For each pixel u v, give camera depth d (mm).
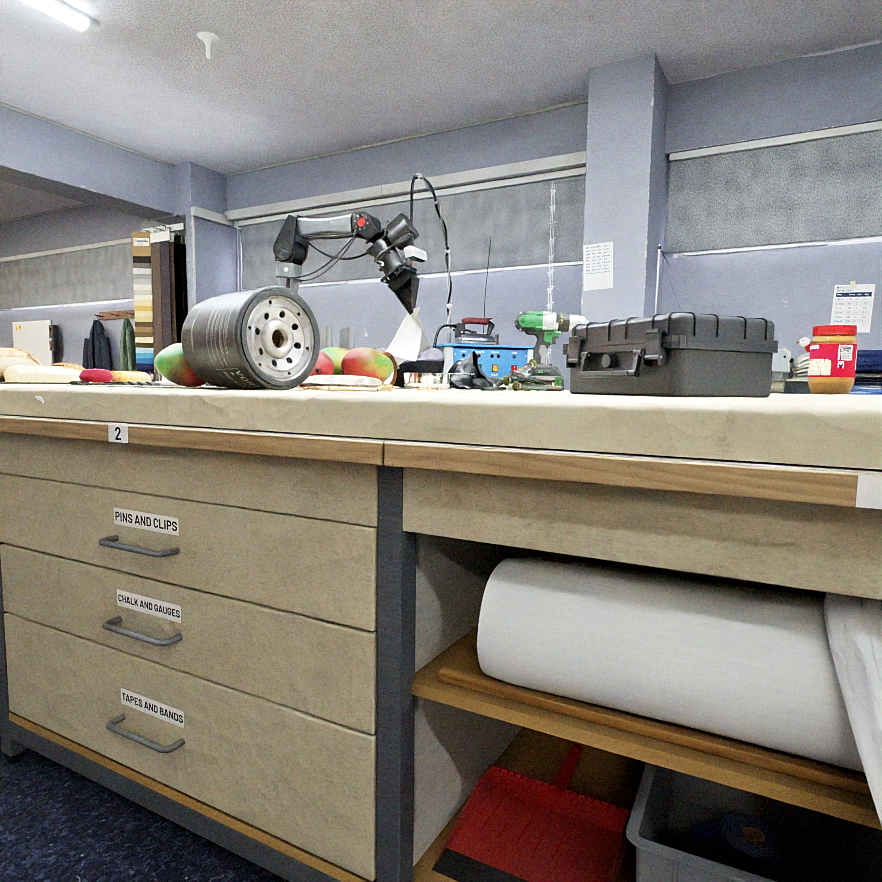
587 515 711
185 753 1086
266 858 1010
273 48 2829
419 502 817
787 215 2938
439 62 2934
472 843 988
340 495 879
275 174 4355
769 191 2963
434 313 3933
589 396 937
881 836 788
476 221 3693
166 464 1051
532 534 745
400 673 855
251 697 998
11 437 1273
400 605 845
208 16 2587
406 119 3573
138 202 4169
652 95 2837
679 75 3028
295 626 938
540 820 1044
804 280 2970
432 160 3767
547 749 1253
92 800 1273
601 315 3024
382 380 1427
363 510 862
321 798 941
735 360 958
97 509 1151
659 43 2748
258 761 1000
